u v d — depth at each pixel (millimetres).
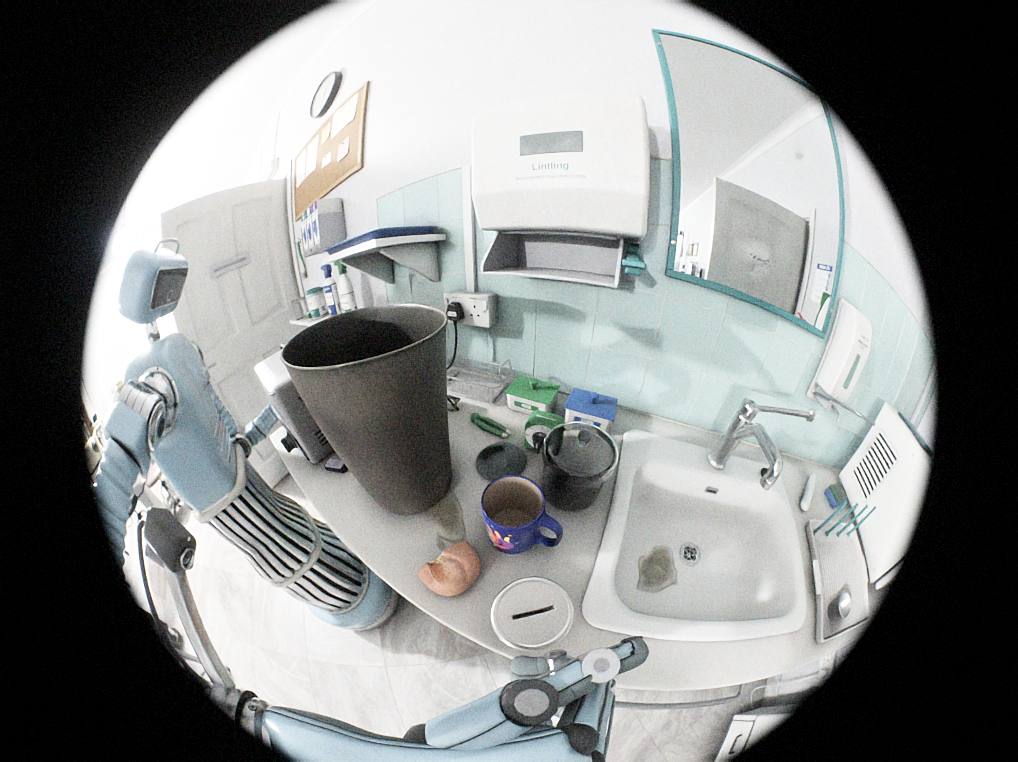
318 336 303
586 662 55
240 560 612
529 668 83
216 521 213
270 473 1134
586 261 447
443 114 349
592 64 159
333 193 632
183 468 147
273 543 354
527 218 328
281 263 951
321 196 646
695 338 422
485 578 273
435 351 226
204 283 490
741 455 414
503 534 263
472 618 222
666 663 129
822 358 233
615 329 507
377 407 203
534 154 246
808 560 134
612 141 191
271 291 958
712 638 129
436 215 537
